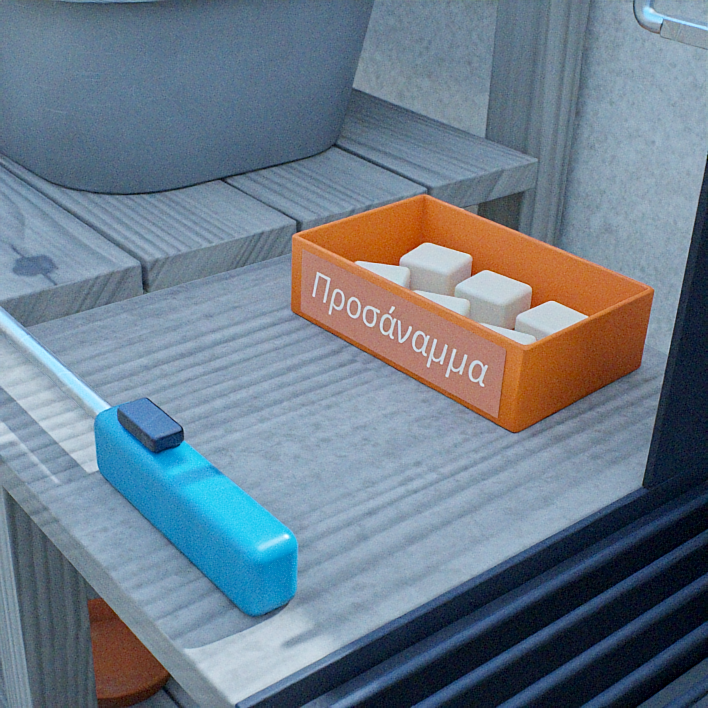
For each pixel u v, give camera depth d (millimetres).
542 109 869
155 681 1129
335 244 587
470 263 599
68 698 802
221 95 756
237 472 460
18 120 770
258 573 373
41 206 743
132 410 426
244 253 721
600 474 470
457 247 614
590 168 921
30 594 742
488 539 429
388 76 1081
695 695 363
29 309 639
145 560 410
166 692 1166
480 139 900
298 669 367
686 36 415
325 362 541
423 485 458
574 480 465
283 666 367
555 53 853
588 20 881
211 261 707
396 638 385
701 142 832
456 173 829
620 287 542
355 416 501
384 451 478
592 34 882
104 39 690
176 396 509
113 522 428
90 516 430
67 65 704
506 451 482
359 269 535
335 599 396
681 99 835
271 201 767
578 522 437
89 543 416
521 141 883
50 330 557
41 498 440
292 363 539
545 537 432
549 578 427
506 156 868
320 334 566
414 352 524
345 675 375
